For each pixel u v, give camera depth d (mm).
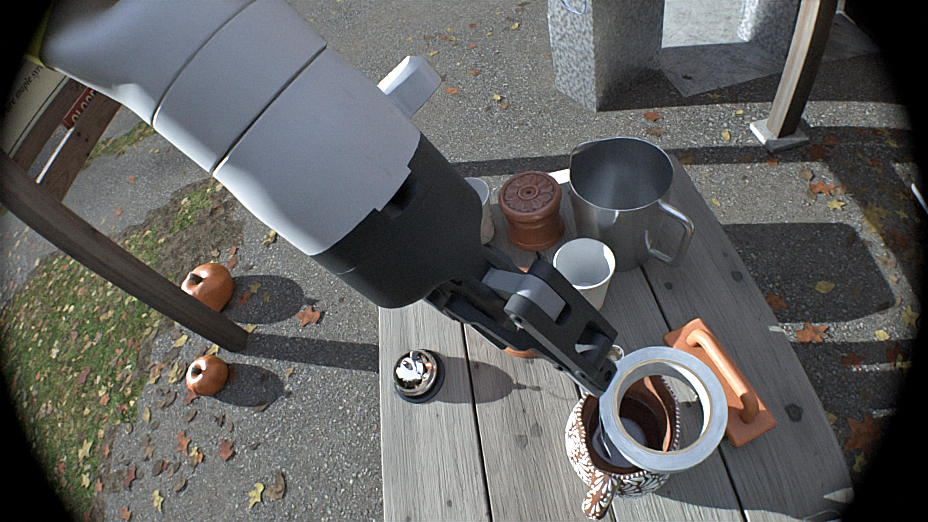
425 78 203
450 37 2855
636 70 1967
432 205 163
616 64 1871
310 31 145
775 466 437
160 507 1440
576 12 1686
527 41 2555
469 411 584
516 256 712
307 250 165
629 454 342
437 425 585
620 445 348
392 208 156
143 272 1352
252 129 131
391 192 153
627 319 596
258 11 127
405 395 618
